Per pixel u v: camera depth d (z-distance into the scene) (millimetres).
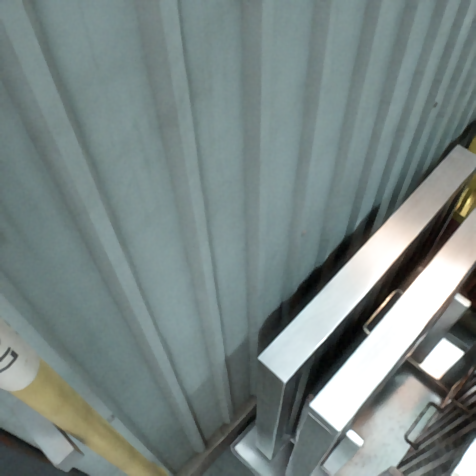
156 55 326
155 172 410
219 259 607
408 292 696
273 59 442
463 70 898
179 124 377
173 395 741
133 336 554
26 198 322
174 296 573
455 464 584
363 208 978
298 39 453
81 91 305
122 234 426
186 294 595
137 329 534
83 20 276
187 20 336
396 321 673
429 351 1160
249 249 653
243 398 1177
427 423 1146
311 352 653
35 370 300
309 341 661
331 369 962
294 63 472
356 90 602
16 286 363
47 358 427
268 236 684
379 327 669
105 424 445
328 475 1140
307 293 1039
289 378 636
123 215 412
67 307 427
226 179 505
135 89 338
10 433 491
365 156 798
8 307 351
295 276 852
